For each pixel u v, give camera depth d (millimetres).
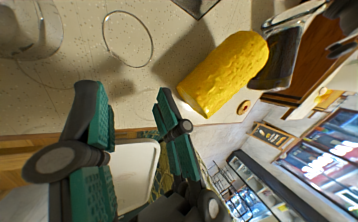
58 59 92
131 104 146
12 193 434
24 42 64
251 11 148
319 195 1827
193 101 114
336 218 1615
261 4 148
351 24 137
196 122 242
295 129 2067
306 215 1668
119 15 93
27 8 58
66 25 84
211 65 107
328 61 321
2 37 54
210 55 120
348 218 1532
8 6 51
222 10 130
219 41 152
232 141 2502
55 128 121
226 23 141
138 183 287
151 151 232
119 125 156
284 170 2282
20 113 101
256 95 300
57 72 96
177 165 79
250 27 162
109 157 70
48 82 97
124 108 145
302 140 2073
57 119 117
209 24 132
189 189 61
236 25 149
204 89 103
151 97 154
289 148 2127
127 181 257
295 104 445
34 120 109
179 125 68
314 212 1749
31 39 66
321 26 317
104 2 86
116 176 226
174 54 134
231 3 130
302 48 362
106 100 63
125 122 158
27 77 90
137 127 174
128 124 163
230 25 145
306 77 364
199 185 56
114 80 120
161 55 128
